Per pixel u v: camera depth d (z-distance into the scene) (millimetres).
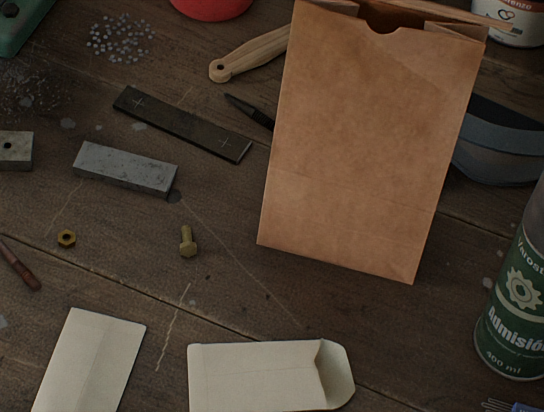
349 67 855
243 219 1019
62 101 1078
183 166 1046
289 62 868
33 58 1104
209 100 1089
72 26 1128
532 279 849
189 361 940
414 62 836
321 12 829
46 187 1026
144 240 1002
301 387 923
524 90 1116
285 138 916
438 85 846
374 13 845
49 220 1008
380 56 838
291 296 980
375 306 979
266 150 1061
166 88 1093
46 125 1062
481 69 1127
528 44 1136
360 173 921
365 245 974
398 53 833
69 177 1033
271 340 957
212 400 921
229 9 1128
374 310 977
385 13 842
